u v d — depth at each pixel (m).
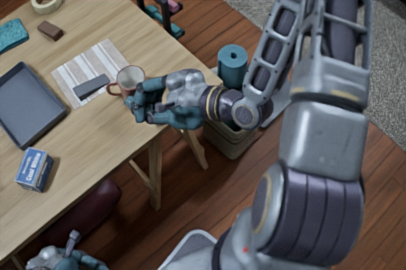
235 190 1.849
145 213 1.813
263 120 0.900
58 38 1.312
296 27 0.752
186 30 2.257
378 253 1.695
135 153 1.143
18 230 1.038
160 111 0.921
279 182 0.503
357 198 0.495
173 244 1.750
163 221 1.796
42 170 1.064
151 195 1.731
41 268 0.782
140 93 1.036
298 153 0.504
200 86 0.970
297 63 0.578
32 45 1.310
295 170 0.507
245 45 2.201
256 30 2.246
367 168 1.873
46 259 0.859
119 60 1.264
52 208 1.064
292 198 0.483
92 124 1.171
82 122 1.175
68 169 1.112
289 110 0.552
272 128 1.979
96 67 1.256
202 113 0.960
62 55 1.285
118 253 1.737
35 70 1.264
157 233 1.773
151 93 1.068
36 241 1.763
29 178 1.036
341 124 0.503
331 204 0.486
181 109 0.961
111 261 1.722
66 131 1.164
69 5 1.383
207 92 0.947
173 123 1.006
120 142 1.144
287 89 2.045
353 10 0.558
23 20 1.364
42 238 1.607
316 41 0.529
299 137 0.506
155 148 1.364
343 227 0.484
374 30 2.232
